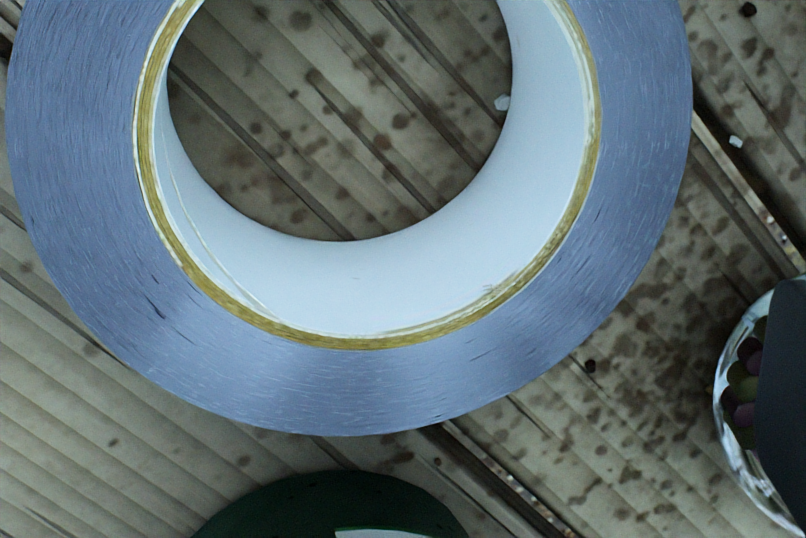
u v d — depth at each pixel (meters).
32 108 0.157
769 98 0.252
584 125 0.186
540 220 0.197
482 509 0.270
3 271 0.212
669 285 0.263
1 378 0.220
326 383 0.188
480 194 0.227
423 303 0.198
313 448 0.248
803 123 0.258
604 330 0.262
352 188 0.228
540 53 0.203
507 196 0.215
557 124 0.200
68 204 0.163
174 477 0.240
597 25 0.180
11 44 0.212
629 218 0.195
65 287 0.168
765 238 0.268
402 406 0.195
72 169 0.162
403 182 0.231
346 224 0.231
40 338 0.219
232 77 0.212
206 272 0.174
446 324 0.192
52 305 0.217
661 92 0.188
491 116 0.232
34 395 0.223
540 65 0.206
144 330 0.174
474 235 0.215
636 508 0.286
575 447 0.272
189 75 0.209
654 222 0.197
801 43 0.250
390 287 0.207
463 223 0.222
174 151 0.199
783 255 0.273
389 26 0.218
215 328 0.178
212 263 0.178
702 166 0.254
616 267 0.198
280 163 0.221
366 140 0.225
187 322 0.176
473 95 0.229
